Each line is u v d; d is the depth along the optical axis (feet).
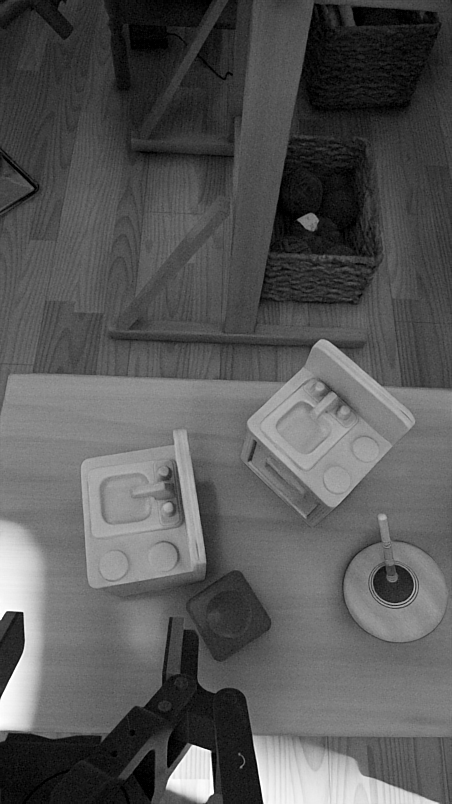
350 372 1.151
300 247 3.696
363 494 1.486
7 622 0.756
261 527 1.438
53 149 4.422
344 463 1.196
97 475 1.147
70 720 1.245
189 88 4.775
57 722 1.242
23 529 1.407
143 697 1.270
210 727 0.632
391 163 4.533
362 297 3.861
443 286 4.065
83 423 1.528
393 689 1.301
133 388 1.577
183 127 4.584
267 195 2.483
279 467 1.261
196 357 3.736
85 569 1.376
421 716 1.280
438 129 4.719
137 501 1.171
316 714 1.272
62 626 1.322
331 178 4.227
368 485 1.496
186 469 1.052
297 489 1.246
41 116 4.561
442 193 4.429
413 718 1.278
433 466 1.526
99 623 1.328
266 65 1.905
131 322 3.530
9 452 1.486
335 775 2.816
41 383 1.570
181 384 1.589
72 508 1.434
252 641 1.222
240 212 2.589
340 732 1.262
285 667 1.309
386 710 1.282
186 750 0.652
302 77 4.899
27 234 4.076
